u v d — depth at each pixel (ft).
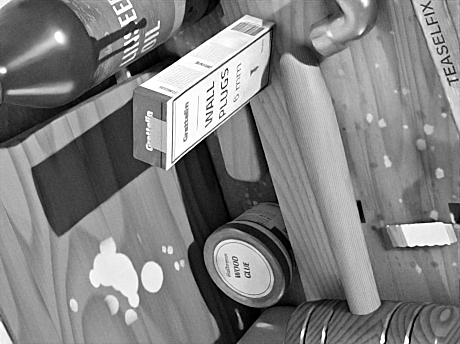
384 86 1.834
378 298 2.007
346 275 1.983
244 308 2.593
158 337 2.405
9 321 2.113
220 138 2.239
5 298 2.098
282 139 2.068
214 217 2.475
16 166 2.071
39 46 1.687
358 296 1.988
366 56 1.824
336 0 1.725
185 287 2.442
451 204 1.899
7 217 2.073
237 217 2.371
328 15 1.782
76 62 1.725
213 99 1.773
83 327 2.248
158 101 1.626
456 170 1.829
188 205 2.410
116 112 2.225
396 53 1.780
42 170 2.115
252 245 2.239
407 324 1.910
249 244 2.244
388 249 2.041
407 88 1.804
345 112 1.924
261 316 2.559
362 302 1.989
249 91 1.914
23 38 1.685
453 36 1.663
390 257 2.049
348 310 2.038
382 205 1.989
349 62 1.856
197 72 1.715
